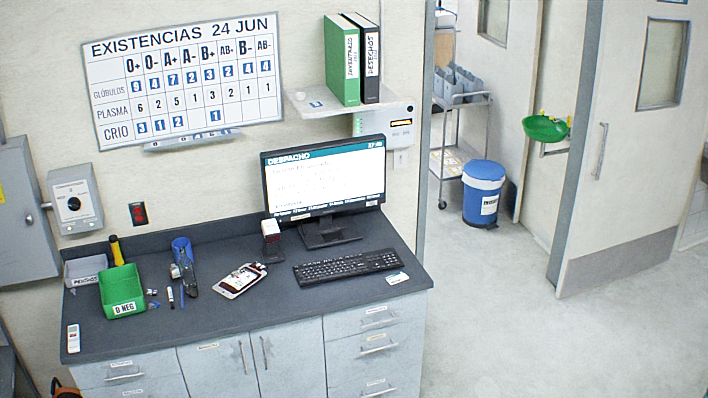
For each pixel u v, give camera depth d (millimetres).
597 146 3086
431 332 3395
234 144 2444
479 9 4223
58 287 2448
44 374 2634
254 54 2275
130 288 2306
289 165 2429
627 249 3638
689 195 3776
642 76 2965
